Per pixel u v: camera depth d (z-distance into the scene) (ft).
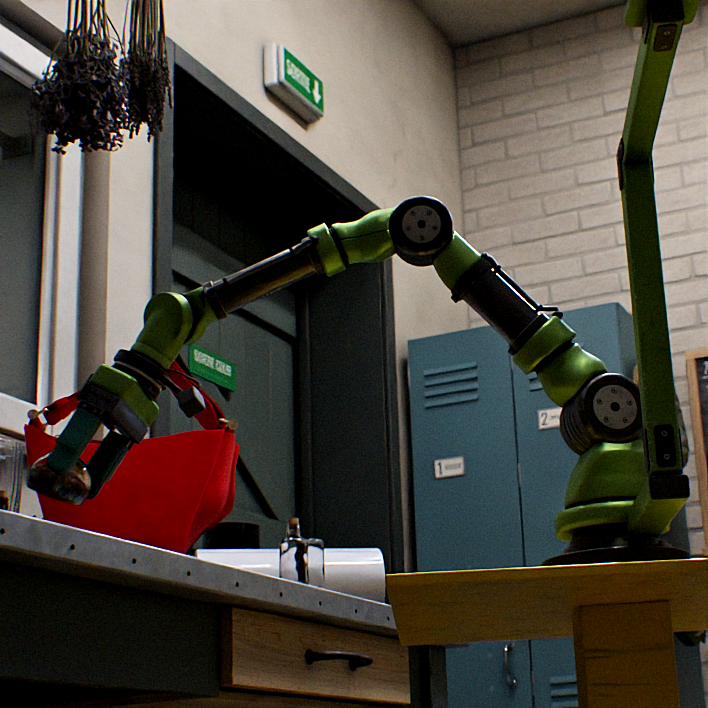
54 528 4.642
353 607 6.528
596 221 14.361
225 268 11.800
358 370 12.503
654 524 5.038
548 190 14.674
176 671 5.407
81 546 4.757
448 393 12.429
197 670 5.539
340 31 12.750
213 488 5.936
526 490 11.915
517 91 15.128
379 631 6.888
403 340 12.924
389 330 12.553
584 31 15.000
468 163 15.129
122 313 8.868
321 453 12.431
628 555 5.053
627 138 4.824
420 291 13.498
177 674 5.410
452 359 12.510
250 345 12.110
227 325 11.807
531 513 11.844
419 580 4.455
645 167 4.983
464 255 5.488
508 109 15.110
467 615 5.216
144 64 6.119
